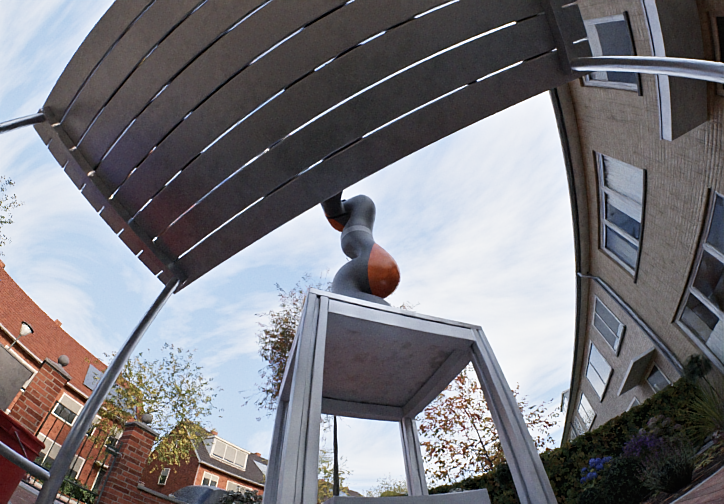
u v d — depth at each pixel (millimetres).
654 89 2340
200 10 336
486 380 503
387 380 696
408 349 626
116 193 504
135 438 2396
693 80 1549
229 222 567
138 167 480
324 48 396
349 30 381
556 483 3426
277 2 346
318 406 336
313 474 259
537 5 342
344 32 382
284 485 239
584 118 4181
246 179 517
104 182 486
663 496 714
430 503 312
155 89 401
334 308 510
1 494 191
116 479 1919
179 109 429
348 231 1090
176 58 376
